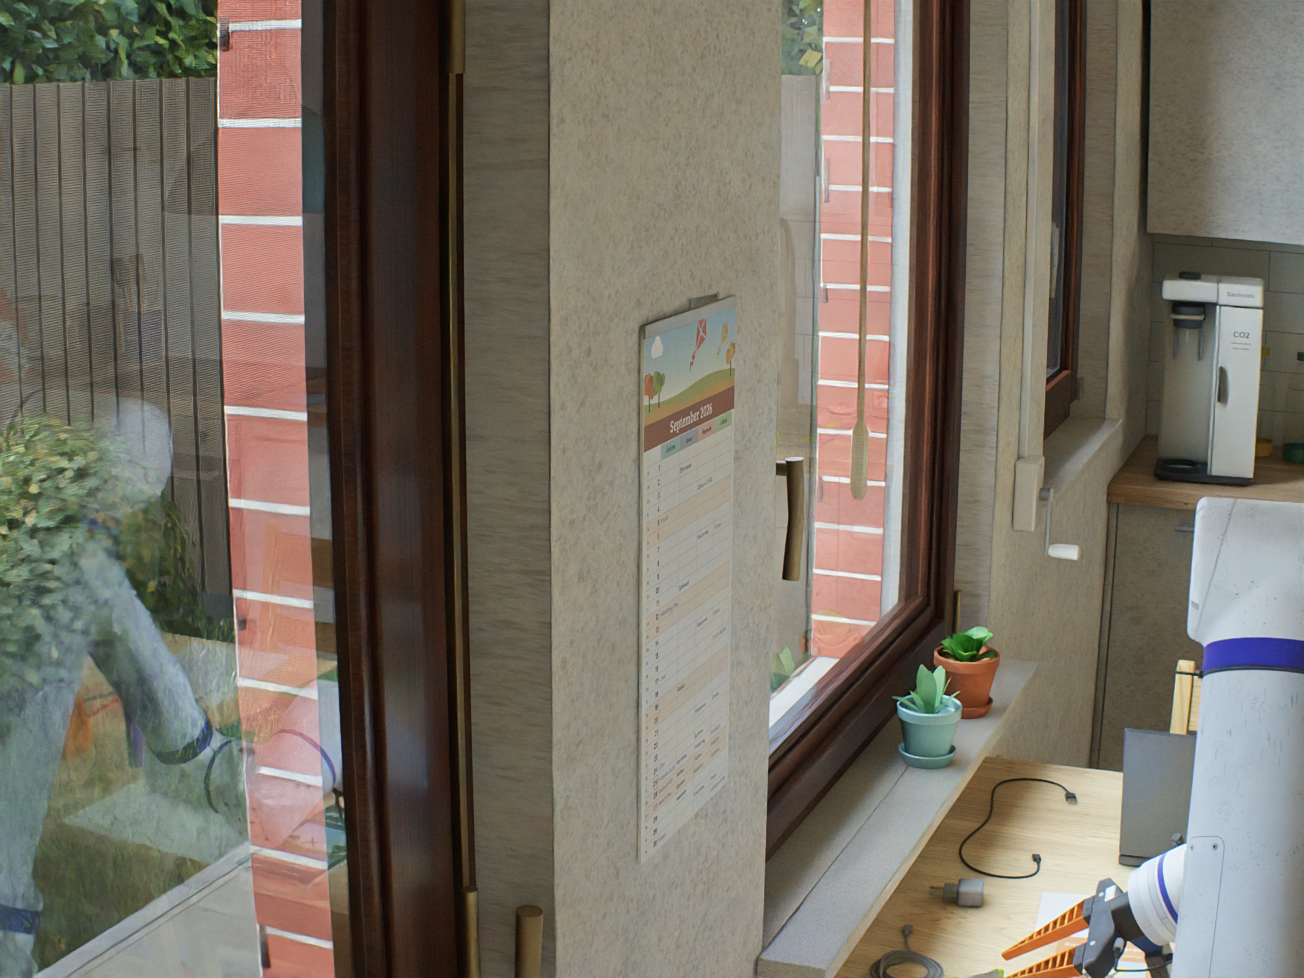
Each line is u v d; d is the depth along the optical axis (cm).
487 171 141.5
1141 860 252.2
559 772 150.4
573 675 151.3
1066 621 378.1
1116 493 413.5
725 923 192.9
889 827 238.3
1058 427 394.0
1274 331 450.4
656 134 157.3
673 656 170.2
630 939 168.2
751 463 186.8
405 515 135.6
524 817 151.6
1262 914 137.8
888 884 221.8
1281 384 452.2
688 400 168.0
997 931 235.1
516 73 139.0
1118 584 421.3
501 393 144.8
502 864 153.4
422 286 134.9
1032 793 280.8
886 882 221.9
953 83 278.4
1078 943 227.3
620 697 160.8
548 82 138.1
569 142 141.8
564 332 144.1
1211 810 142.8
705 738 180.2
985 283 292.6
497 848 153.3
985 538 300.8
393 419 132.8
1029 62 299.2
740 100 175.2
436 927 145.2
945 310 285.2
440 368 138.6
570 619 149.8
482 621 149.4
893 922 238.5
